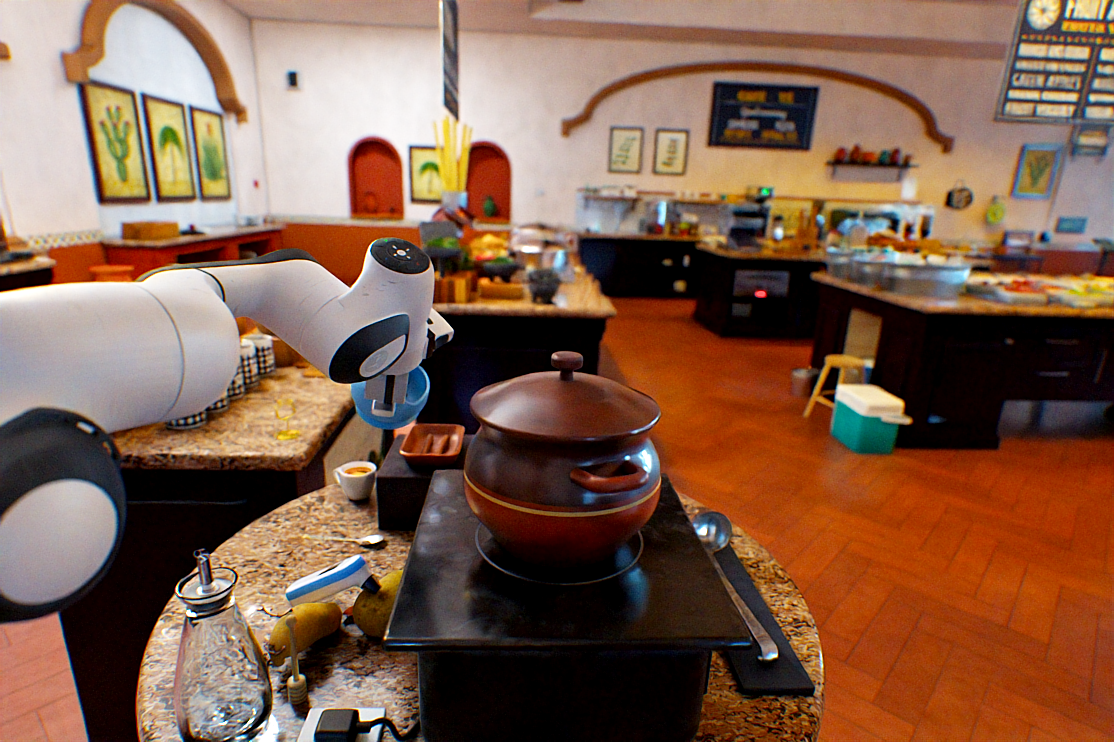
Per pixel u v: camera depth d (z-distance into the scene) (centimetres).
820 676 78.4
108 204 585.4
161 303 46.5
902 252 688.8
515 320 315.6
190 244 626.1
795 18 813.4
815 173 955.9
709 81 909.4
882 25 820.9
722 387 513.1
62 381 39.4
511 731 61.3
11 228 451.5
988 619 235.3
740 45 896.8
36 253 459.0
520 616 58.4
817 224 942.2
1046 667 211.7
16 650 201.4
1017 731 185.2
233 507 131.8
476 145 919.3
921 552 279.3
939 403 392.6
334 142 910.3
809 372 504.5
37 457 34.3
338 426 167.9
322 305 68.6
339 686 73.6
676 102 915.9
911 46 871.2
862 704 193.0
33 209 482.3
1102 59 384.5
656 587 63.5
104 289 44.1
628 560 68.0
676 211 962.1
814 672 78.8
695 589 63.4
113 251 567.5
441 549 68.7
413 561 66.3
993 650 218.9
